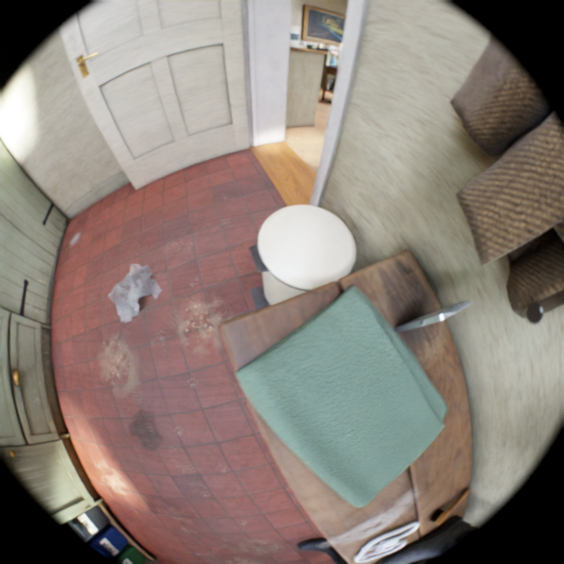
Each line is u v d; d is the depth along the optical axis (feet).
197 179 3.419
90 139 2.011
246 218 2.955
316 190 1.892
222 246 2.742
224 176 3.432
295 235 1.295
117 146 2.251
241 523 0.953
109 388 1.783
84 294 2.367
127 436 1.494
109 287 2.441
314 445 0.507
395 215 1.064
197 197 3.188
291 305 0.825
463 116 0.204
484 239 0.225
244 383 0.633
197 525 0.818
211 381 1.987
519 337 0.295
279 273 1.268
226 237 2.803
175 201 3.168
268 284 1.682
